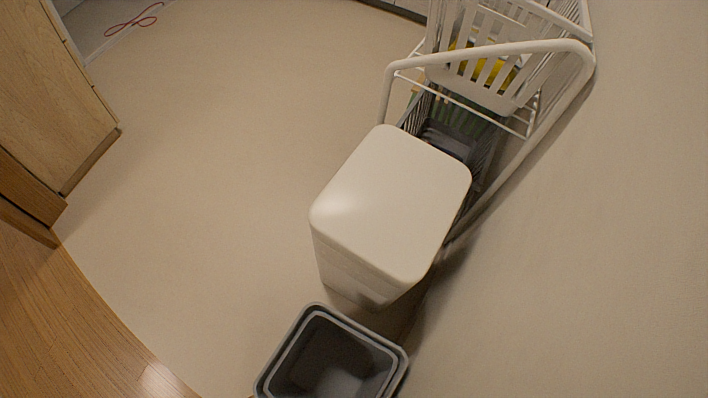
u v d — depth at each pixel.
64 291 0.773
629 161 0.211
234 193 1.019
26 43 0.534
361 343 0.770
